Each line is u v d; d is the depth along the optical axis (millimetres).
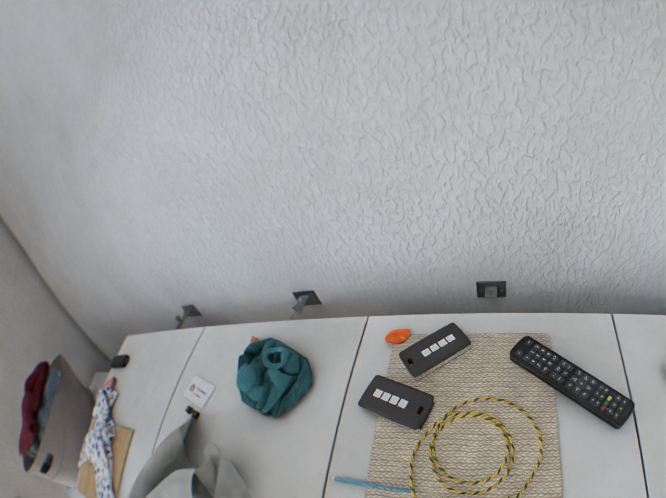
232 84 269
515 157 437
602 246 577
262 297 662
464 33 283
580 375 462
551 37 288
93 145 188
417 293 680
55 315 468
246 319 725
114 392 446
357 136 392
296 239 539
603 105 364
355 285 652
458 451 421
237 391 470
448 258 603
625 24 262
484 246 581
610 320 548
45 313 397
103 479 319
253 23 197
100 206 319
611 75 326
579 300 701
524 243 576
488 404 459
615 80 331
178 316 621
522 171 457
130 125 222
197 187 399
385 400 445
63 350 539
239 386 426
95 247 401
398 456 415
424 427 439
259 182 426
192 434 420
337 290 661
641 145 410
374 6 234
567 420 448
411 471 401
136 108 202
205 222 466
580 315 553
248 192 437
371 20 251
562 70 326
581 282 656
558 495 388
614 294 683
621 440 430
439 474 403
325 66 294
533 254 597
